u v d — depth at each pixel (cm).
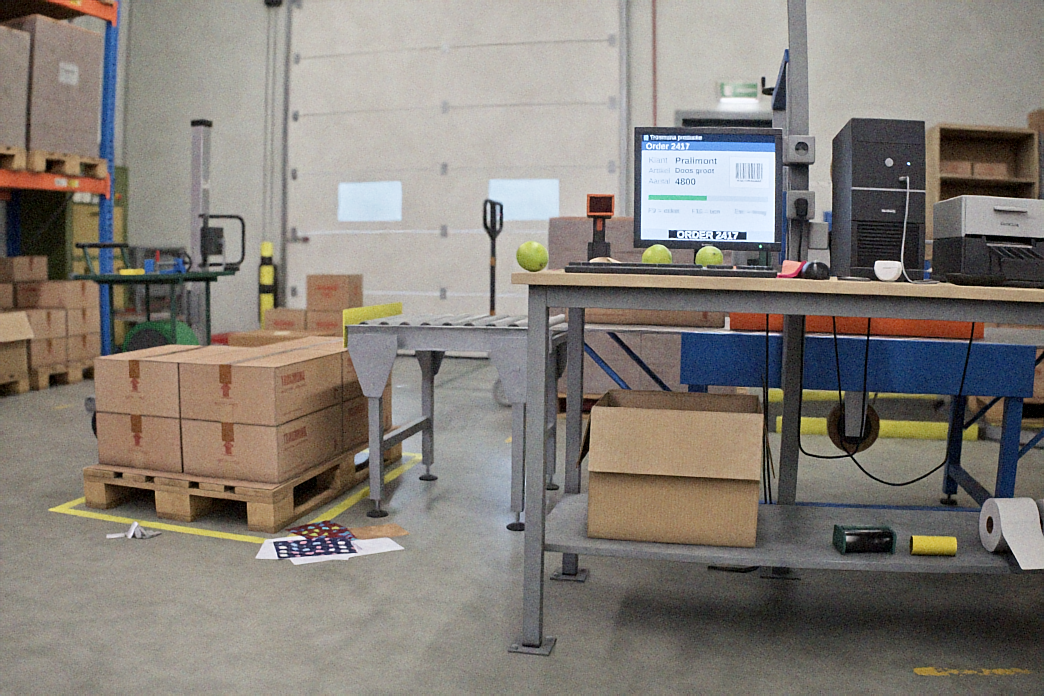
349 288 718.9
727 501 196.3
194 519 293.2
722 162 219.0
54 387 583.5
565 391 498.2
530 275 188.5
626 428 199.5
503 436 448.5
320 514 307.1
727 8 697.2
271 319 739.4
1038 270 177.2
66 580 230.0
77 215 692.7
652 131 222.1
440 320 311.1
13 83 521.1
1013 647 187.0
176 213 846.1
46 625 198.8
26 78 532.5
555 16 726.8
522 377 287.2
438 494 337.1
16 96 525.4
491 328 292.7
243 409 289.3
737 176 218.5
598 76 723.8
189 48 824.8
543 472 195.9
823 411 505.6
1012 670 175.3
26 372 553.9
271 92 807.0
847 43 675.5
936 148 620.5
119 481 297.1
